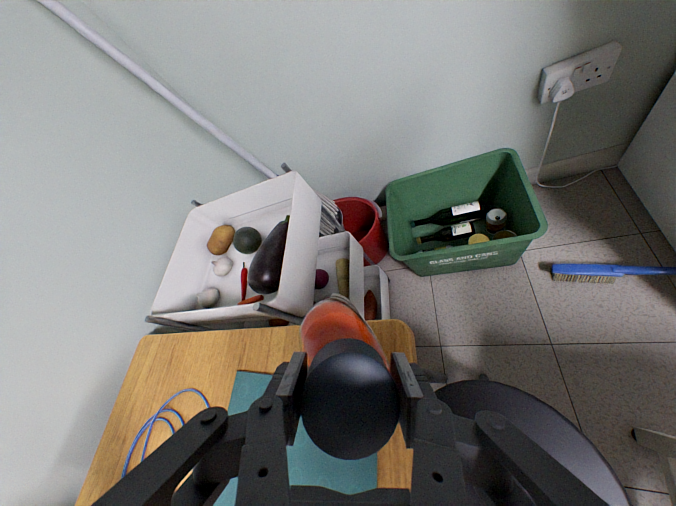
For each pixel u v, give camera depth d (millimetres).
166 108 702
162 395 421
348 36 608
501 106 749
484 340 861
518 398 431
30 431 393
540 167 897
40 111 471
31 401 400
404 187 1005
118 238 544
